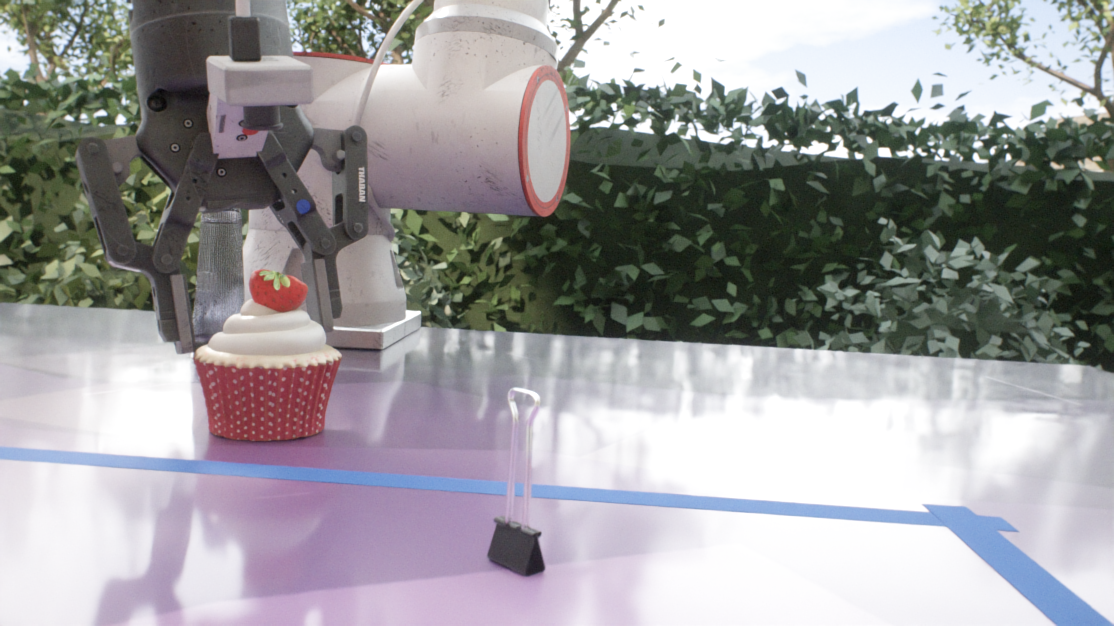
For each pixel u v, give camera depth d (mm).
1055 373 810
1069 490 435
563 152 783
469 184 719
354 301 757
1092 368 854
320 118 740
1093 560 341
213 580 283
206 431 461
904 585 308
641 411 562
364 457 429
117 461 402
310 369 451
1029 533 369
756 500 393
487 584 291
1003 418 598
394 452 440
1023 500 414
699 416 557
